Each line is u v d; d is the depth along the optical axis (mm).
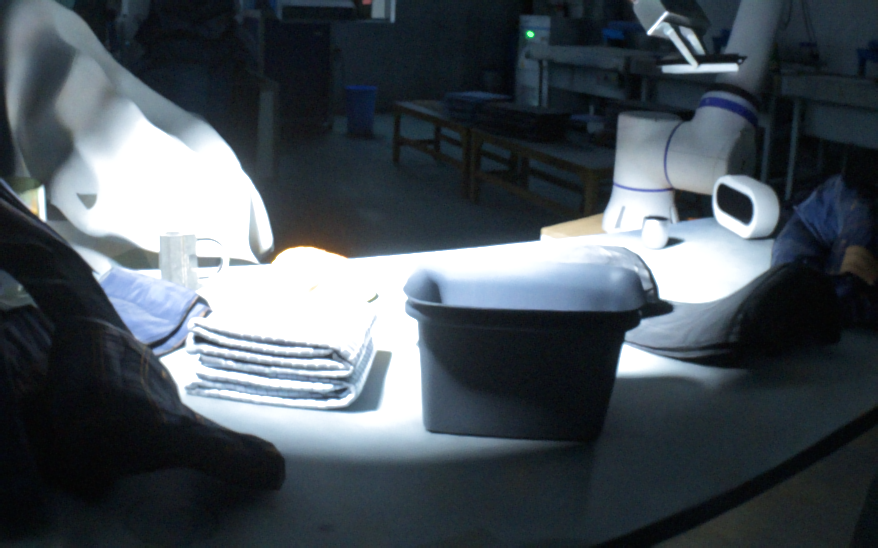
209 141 1447
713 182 1652
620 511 521
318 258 1038
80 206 1142
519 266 746
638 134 1813
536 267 743
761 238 1287
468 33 9348
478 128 4745
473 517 529
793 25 5519
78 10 5290
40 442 556
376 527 514
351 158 6139
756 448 587
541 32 8046
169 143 1226
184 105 4151
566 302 728
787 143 5575
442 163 6042
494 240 3988
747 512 1210
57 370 552
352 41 8855
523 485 575
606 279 725
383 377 788
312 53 7448
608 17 7619
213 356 718
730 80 1738
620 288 712
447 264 757
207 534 485
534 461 614
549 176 4594
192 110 4167
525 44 8356
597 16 7697
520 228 4222
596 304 723
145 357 626
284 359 708
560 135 4431
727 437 619
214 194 1194
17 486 438
